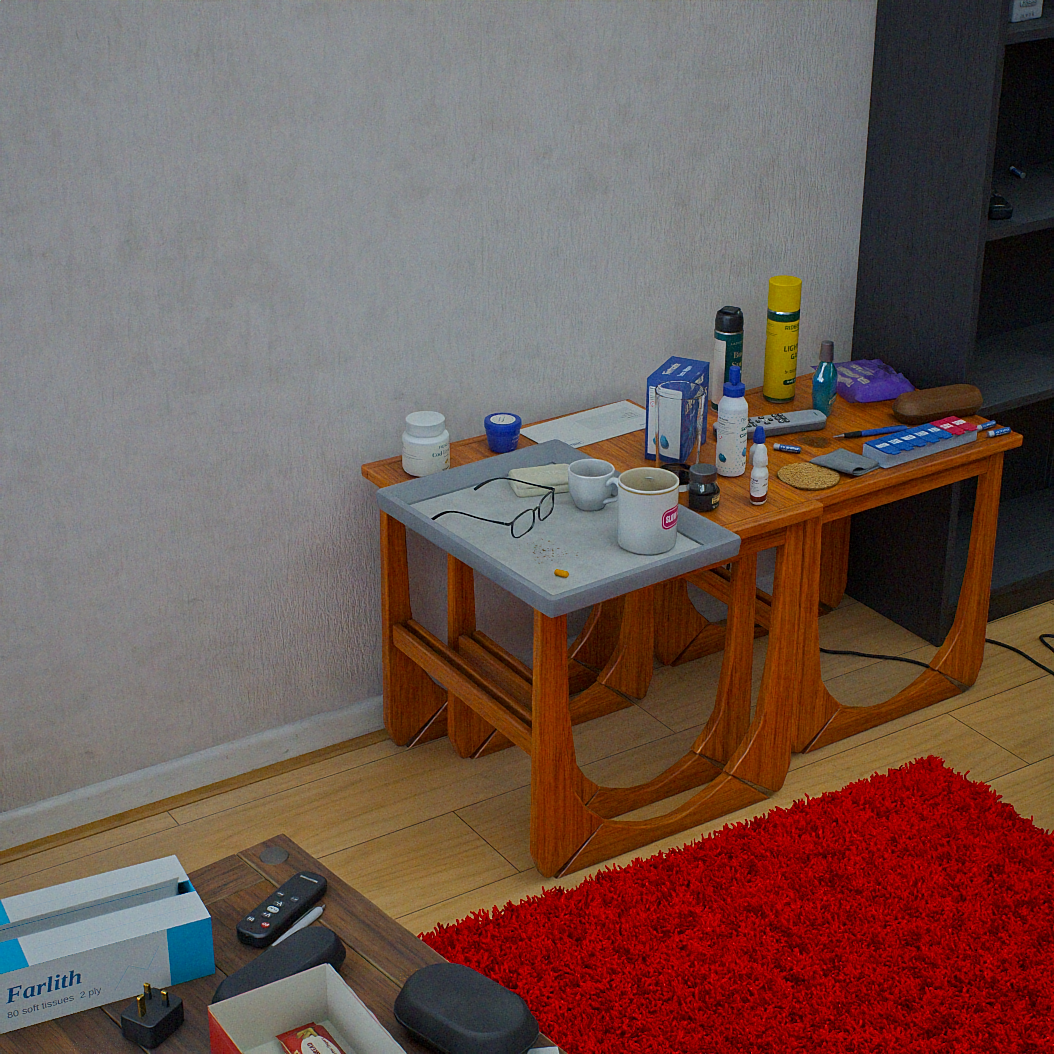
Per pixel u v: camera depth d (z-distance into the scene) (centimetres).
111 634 302.3
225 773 321.2
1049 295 386.2
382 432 315.8
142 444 293.6
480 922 291.0
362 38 289.2
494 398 325.3
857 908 289.6
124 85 272.4
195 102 278.8
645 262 332.0
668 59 319.7
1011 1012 269.0
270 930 214.7
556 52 307.9
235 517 306.7
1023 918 288.0
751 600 313.9
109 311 283.2
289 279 296.9
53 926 209.1
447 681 309.6
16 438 282.5
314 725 327.8
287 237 294.2
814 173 345.0
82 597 297.3
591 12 308.7
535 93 308.5
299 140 289.6
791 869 298.7
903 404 333.1
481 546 284.5
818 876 296.1
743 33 325.9
